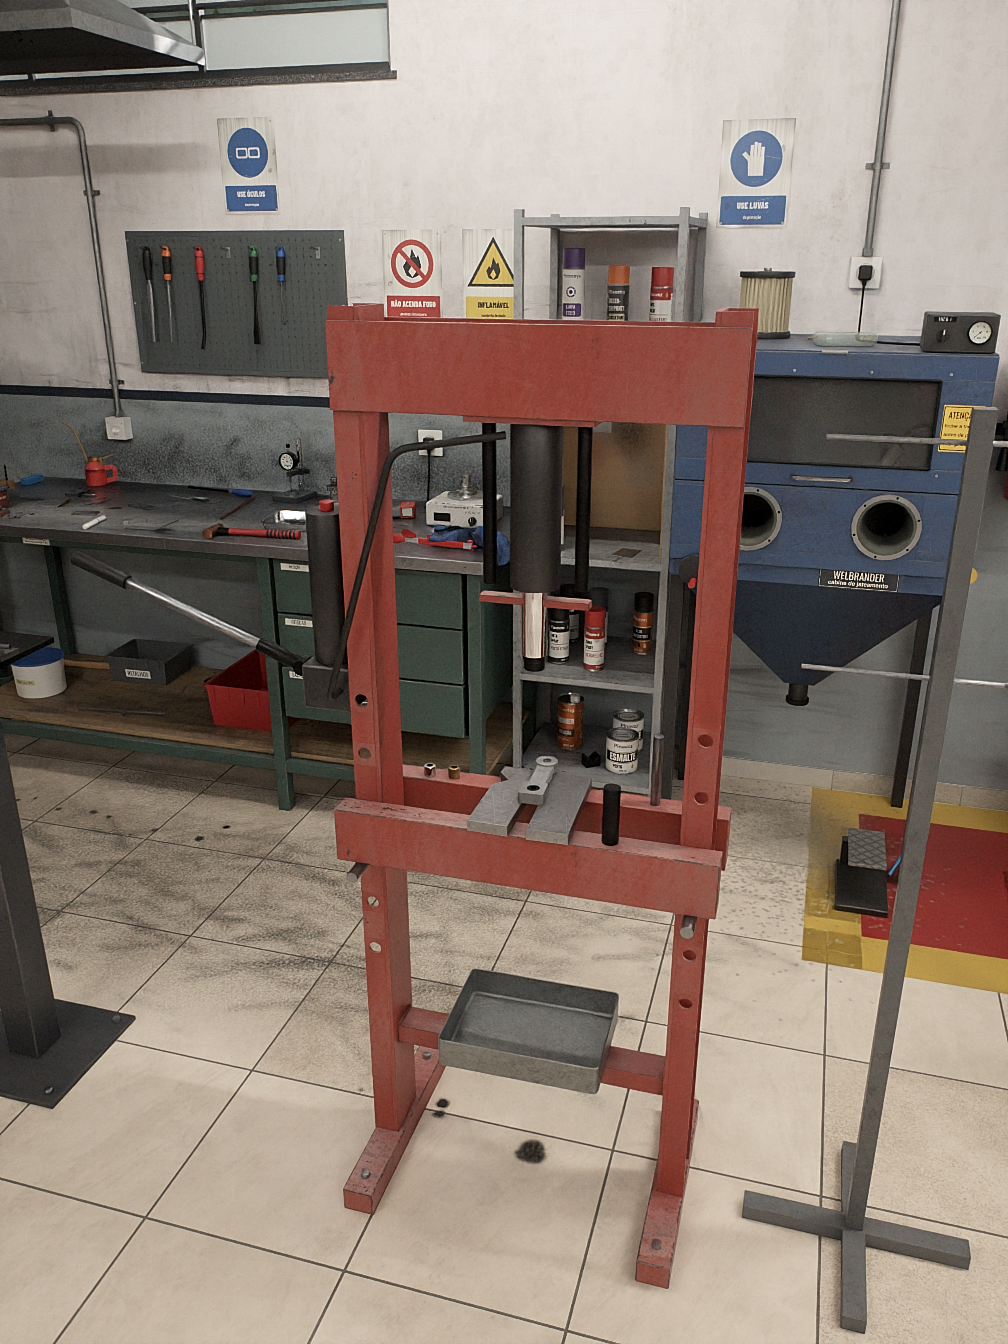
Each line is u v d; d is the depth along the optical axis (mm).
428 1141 2196
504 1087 2338
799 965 2738
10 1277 1905
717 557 1555
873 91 2896
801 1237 1982
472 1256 1945
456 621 3074
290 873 3141
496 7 3080
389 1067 2097
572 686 3779
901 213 2980
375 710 1812
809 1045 2462
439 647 3119
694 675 1630
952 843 3302
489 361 1536
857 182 2983
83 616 4272
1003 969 2722
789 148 2998
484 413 1565
